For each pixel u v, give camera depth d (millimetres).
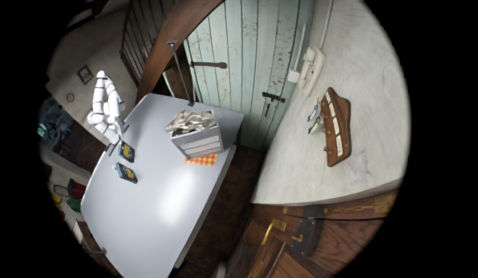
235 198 1344
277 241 315
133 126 1052
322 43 265
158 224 524
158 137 948
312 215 199
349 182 105
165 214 577
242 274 317
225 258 817
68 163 849
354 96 135
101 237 313
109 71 1401
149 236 454
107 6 511
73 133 2386
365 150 90
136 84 1661
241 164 1617
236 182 1476
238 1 410
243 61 763
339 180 133
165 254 383
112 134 861
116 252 278
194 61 907
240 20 517
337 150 162
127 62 1305
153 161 816
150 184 703
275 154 892
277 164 715
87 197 515
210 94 1174
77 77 783
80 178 987
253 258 387
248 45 647
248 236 747
